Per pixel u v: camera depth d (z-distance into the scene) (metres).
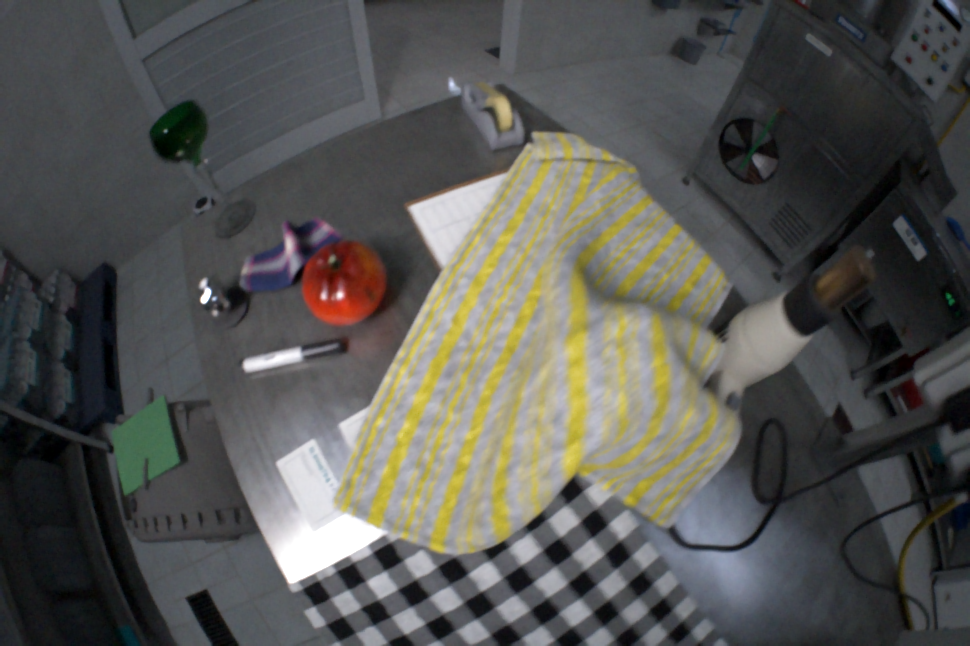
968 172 0.500
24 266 0.738
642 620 0.267
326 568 0.282
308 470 0.325
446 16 2.751
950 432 0.135
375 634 0.254
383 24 2.648
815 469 0.338
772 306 0.283
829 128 0.880
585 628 0.266
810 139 0.987
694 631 0.255
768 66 0.962
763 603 0.261
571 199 0.500
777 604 0.257
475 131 0.576
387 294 0.425
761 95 1.074
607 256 0.443
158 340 1.170
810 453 0.346
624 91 2.168
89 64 0.537
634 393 0.244
